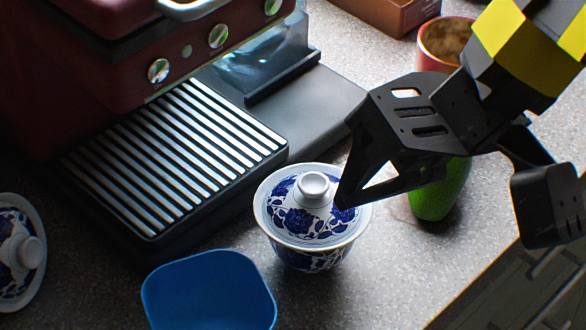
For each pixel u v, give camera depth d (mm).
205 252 757
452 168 813
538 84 525
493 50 520
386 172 891
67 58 667
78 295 780
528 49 512
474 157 907
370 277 799
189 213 805
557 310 1343
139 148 862
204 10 610
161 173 819
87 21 612
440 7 1072
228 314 763
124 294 782
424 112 593
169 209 788
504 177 888
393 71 1000
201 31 673
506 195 871
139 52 641
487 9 539
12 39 736
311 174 759
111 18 599
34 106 788
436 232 836
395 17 1021
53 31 665
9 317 761
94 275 795
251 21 712
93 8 602
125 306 773
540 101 543
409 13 1024
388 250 821
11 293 743
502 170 895
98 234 829
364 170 622
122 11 602
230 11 688
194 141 870
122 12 602
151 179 813
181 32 661
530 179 529
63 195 830
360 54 1020
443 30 921
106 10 597
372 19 1050
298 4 1087
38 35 685
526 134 550
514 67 517
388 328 761
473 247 825
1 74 788
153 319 744
